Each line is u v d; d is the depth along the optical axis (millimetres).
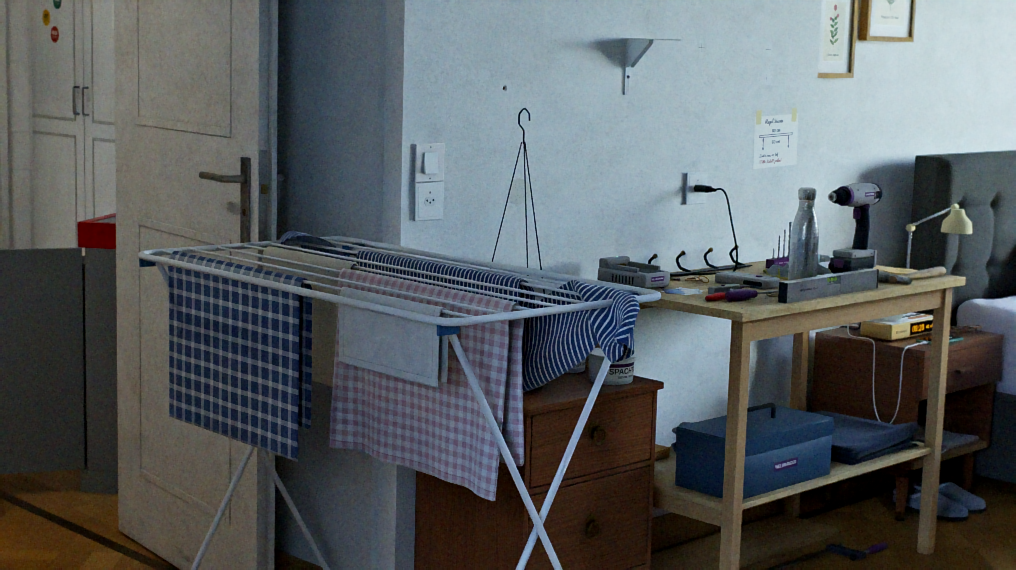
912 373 4664
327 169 3785
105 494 4816
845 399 4837
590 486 3641
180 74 3937
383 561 3793
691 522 4527
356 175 3710
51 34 7805
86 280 4736
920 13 5185
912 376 4664
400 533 3764
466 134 3751
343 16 3694
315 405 3897
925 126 5294
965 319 5127
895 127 5166
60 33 7744
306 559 3977
